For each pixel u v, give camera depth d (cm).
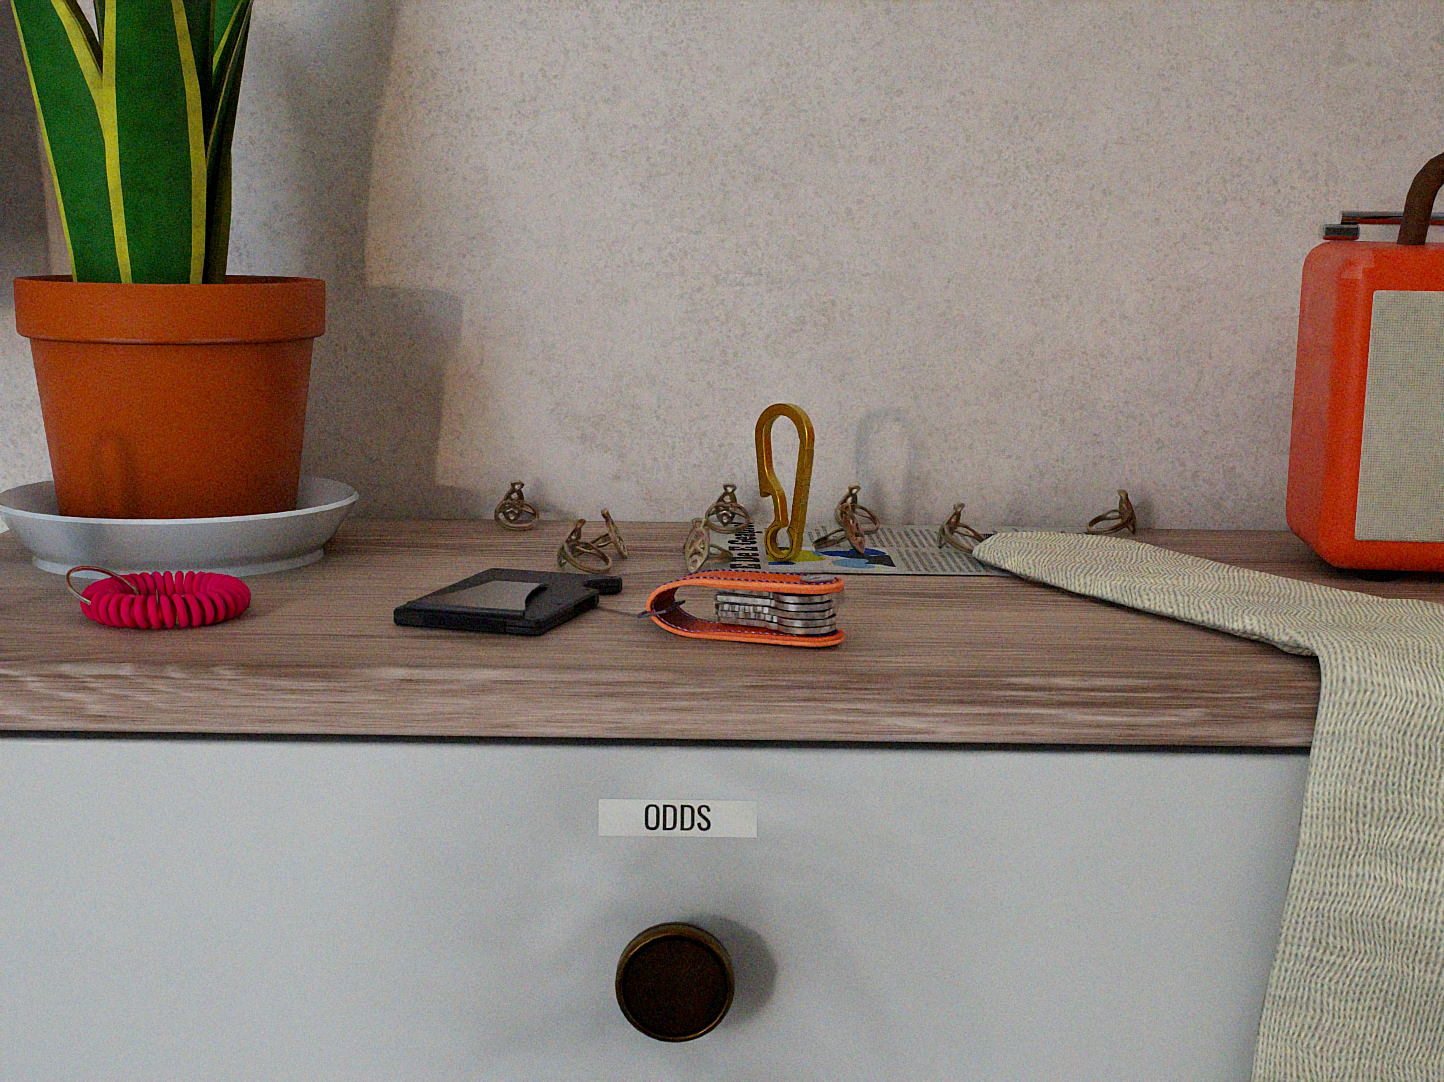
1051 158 87.6
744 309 88.6
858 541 81.2
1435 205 88.1
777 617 64.1
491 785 61.0
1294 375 89.3
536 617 64.9
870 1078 62.7
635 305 88.5
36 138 87.1
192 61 72.8
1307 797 60.2
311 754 60.7
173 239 74.1
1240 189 87.9
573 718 60.2
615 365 89.0
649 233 88.0
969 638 65.6
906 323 88.8
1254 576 73.7
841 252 88.2
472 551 81.0
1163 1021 62.4
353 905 61.6
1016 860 61.5
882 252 88.2
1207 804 61.2
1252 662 62.6
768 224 88.0
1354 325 75.0
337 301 88.4
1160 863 61.6
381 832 61.2
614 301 88.5
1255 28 86.7
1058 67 86.9
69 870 61.3
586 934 61.8
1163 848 61.5
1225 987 62.3
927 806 61.2
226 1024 62.2
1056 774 61.0
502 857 61.3
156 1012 62.1
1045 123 87.3
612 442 89.5
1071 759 61.0
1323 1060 61.3
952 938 61.9
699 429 89.5
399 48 86.6
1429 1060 61.2
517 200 87.7
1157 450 89.8
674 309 88.6
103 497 74.2
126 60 71.1
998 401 89.4
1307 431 79.8
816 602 63.6
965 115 87.2
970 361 89.1
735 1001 62.2
